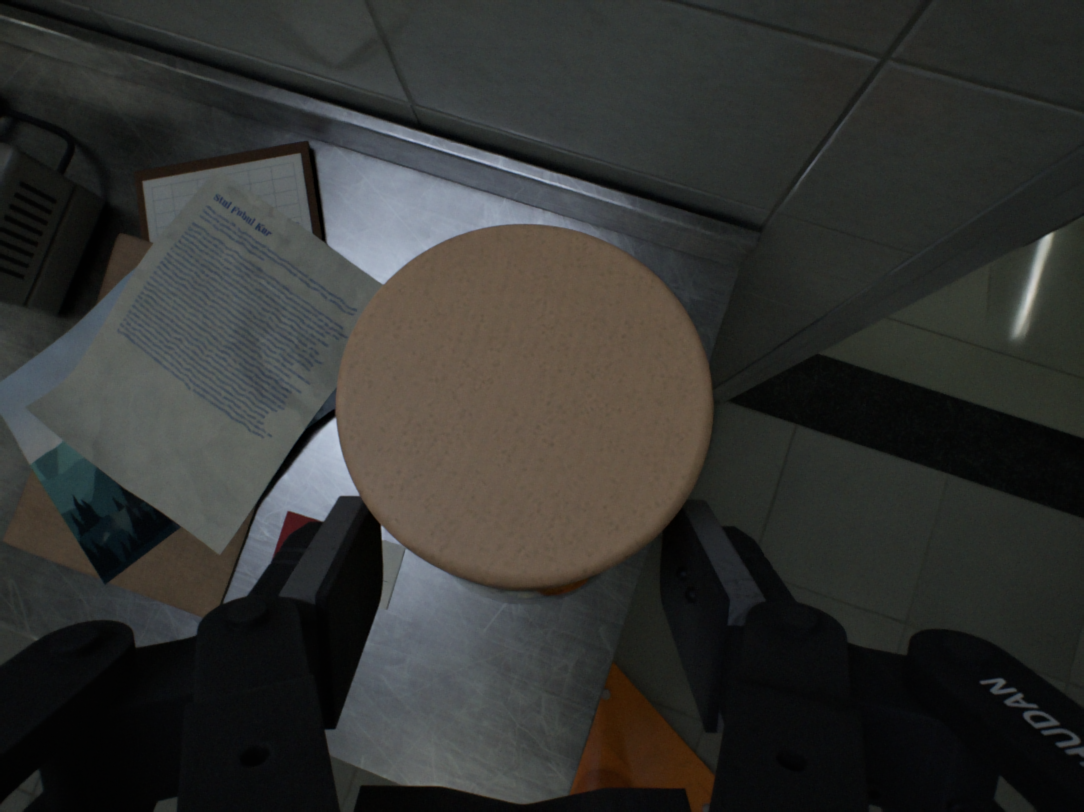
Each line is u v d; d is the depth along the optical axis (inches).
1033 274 55.37
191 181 25.60
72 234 25.06
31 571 24.80
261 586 4.20
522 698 23.10
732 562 4.24
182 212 25.34
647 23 14.92
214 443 24.27
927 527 53.53
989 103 13.76
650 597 54.29
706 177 20.63
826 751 2.48
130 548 24.49
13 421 25.51
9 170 21.94
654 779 52.07
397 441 4.27
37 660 3.20
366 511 4.85
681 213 22.37
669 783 51.97
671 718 53.07
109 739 3.21
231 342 24.38
